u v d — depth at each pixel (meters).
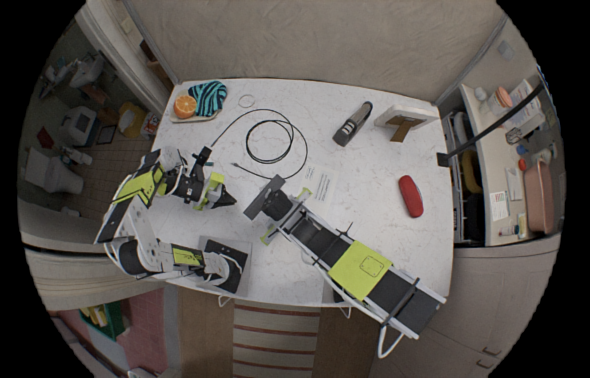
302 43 0.630
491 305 0.377
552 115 0.316
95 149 1.562
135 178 0.333
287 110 0.783
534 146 0.570
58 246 0.423
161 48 0.617
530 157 0.579
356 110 0.784
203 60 0.711
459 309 0.540
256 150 0.742
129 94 1.381
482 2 0.211
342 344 1.167
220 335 1.185
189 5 0.443
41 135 0.936
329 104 0.790
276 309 1.240
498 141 0.591
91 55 0.736
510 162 0.568
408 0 0.370
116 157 1.529
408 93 0.792
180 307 1.230
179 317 1.208
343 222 0.678
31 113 0.629
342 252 0.318
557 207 0.336
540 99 0.407
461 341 0.442
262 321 1.217
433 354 0.565
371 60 0.658
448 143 0.885
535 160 0.534
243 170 0.723
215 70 0.778
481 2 0.214
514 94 0.504
